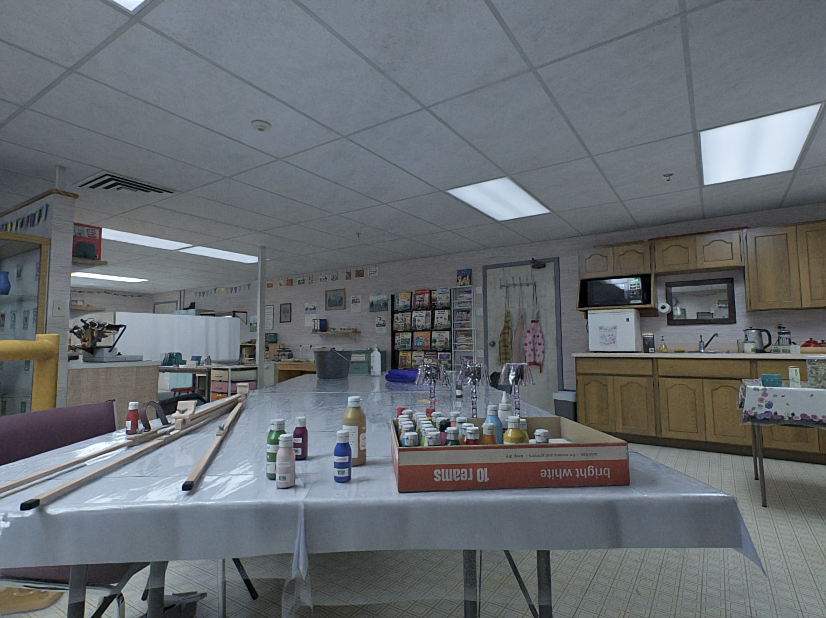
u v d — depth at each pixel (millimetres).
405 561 2129
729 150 3141
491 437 957
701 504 815
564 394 5022
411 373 3287
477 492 837
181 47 2010
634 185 3788
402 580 1960
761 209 4529
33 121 2672
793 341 4223
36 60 2112
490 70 2182
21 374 3301
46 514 789
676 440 4401
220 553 787
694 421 4260
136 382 3609
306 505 797
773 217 4513
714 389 4183
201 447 1234
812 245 4102
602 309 5028
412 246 6032
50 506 798
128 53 2054
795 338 4366
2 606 1776
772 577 1998
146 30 1906
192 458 1115
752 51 2082
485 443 956
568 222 4912
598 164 3335
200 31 1909
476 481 849
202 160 3211
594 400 4755
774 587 1918
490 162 3273
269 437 937
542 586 907
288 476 868
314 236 5458
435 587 1903
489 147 3025
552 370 5606
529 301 5823
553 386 5587
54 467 980
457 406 1992
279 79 2244
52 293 3175
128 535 788
